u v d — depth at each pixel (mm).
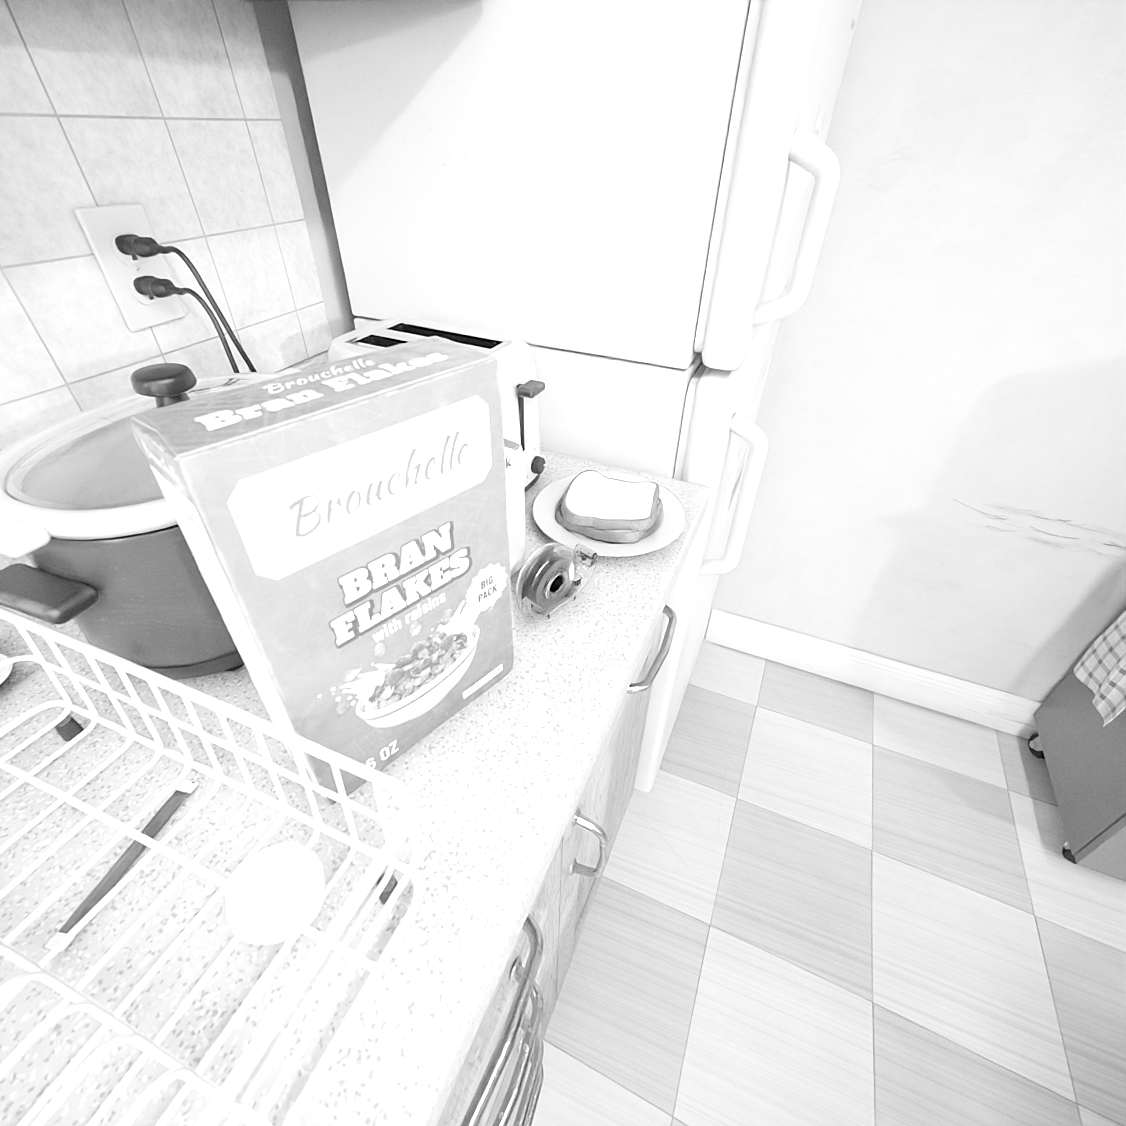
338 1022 334
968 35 928
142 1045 265
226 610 340
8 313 558
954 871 1299
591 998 1100
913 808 1411
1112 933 1218
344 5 663
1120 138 928
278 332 828
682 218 644
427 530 378
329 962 336
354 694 396
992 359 1141
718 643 1826
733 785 1448
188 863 380
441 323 761
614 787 972
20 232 552
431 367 345
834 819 1384
